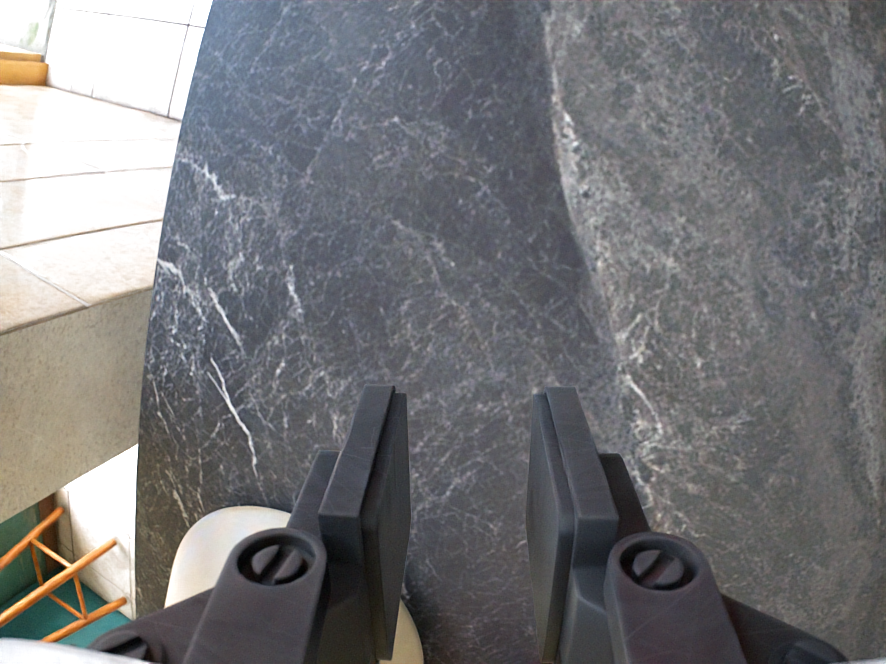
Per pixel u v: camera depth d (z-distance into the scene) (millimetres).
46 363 360
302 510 85
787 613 270
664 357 264
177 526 392
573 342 276
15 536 1759
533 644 322
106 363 422
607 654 66
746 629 60
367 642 75
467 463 307
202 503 377
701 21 226
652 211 252
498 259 278
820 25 209
